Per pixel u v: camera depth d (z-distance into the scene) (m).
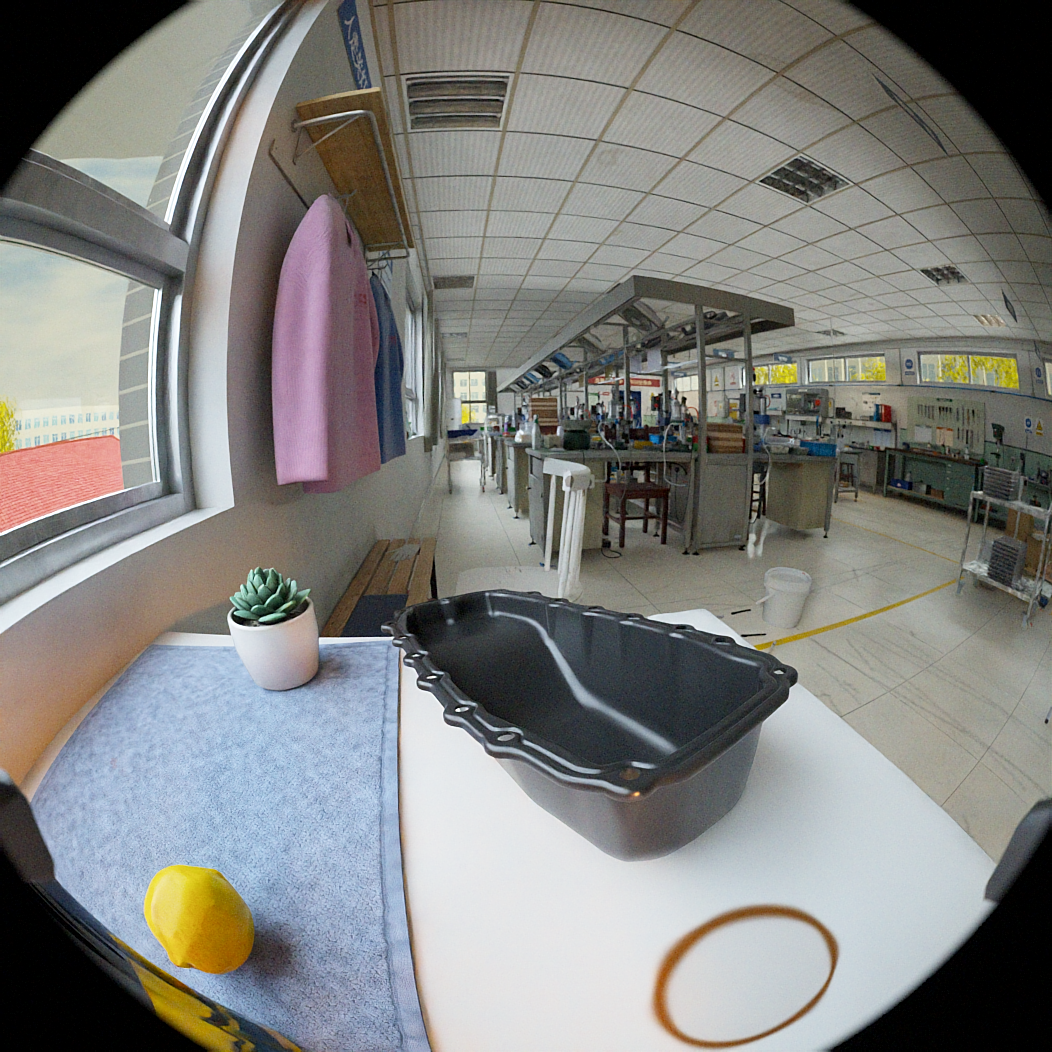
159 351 0.525
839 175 1.578
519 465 4.293
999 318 2.203
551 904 0.149
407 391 4.228
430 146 1.968
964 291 2.184
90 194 0.187
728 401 10.511
